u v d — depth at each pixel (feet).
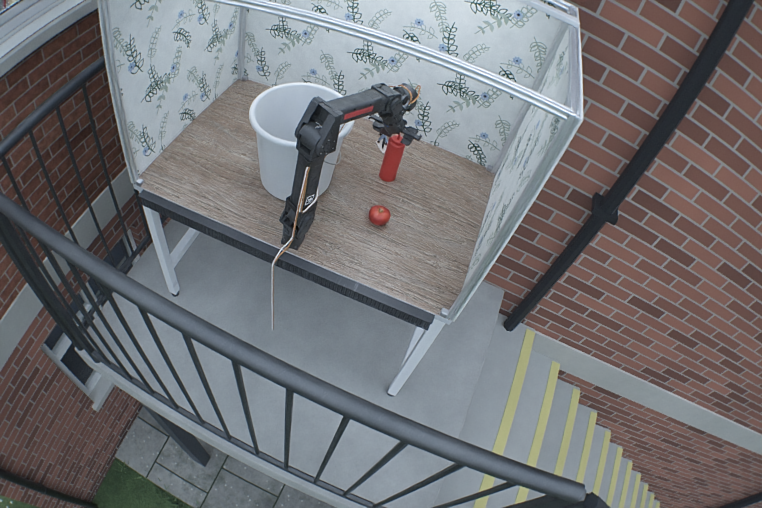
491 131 5.182
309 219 4.156
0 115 4.565
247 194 4.666
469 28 4.289
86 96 3.893
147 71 3.841
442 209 5.051
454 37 4.431
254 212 4.557
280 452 5.522
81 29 5.331
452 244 4.806
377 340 6.673
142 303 2.582
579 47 3.003
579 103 2.459
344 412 2.502
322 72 5.335
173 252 5.967
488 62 4.520
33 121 3.262
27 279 4.040
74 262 2.636
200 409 5.600
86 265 2.617
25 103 4.971
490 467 2.435
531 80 4.489
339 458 5.630
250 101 5.503
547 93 3.788
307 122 3.454
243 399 3.336
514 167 4.216
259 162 4.507
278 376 2.519
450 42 4.494
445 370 6.604
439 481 5.675
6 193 5.333
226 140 5.047
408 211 4.939
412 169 5.312
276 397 5.922
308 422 5.821
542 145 3.214
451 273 4.599
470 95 4.918
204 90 5.072
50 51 4.949
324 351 6.424
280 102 4.468
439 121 5.339
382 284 4.378
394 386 5.931
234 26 4.955
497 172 5.443
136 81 3.753
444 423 6.152
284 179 4.378
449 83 4.894
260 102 4.209
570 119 2.390
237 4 2.498
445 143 5.555
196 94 4.943
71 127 6.271
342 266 4.403
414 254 4.640
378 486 5.509
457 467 2.691
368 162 5.240
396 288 4.382
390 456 2.983
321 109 3.432
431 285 4.475
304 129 3.478
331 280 4.308
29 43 4.338
